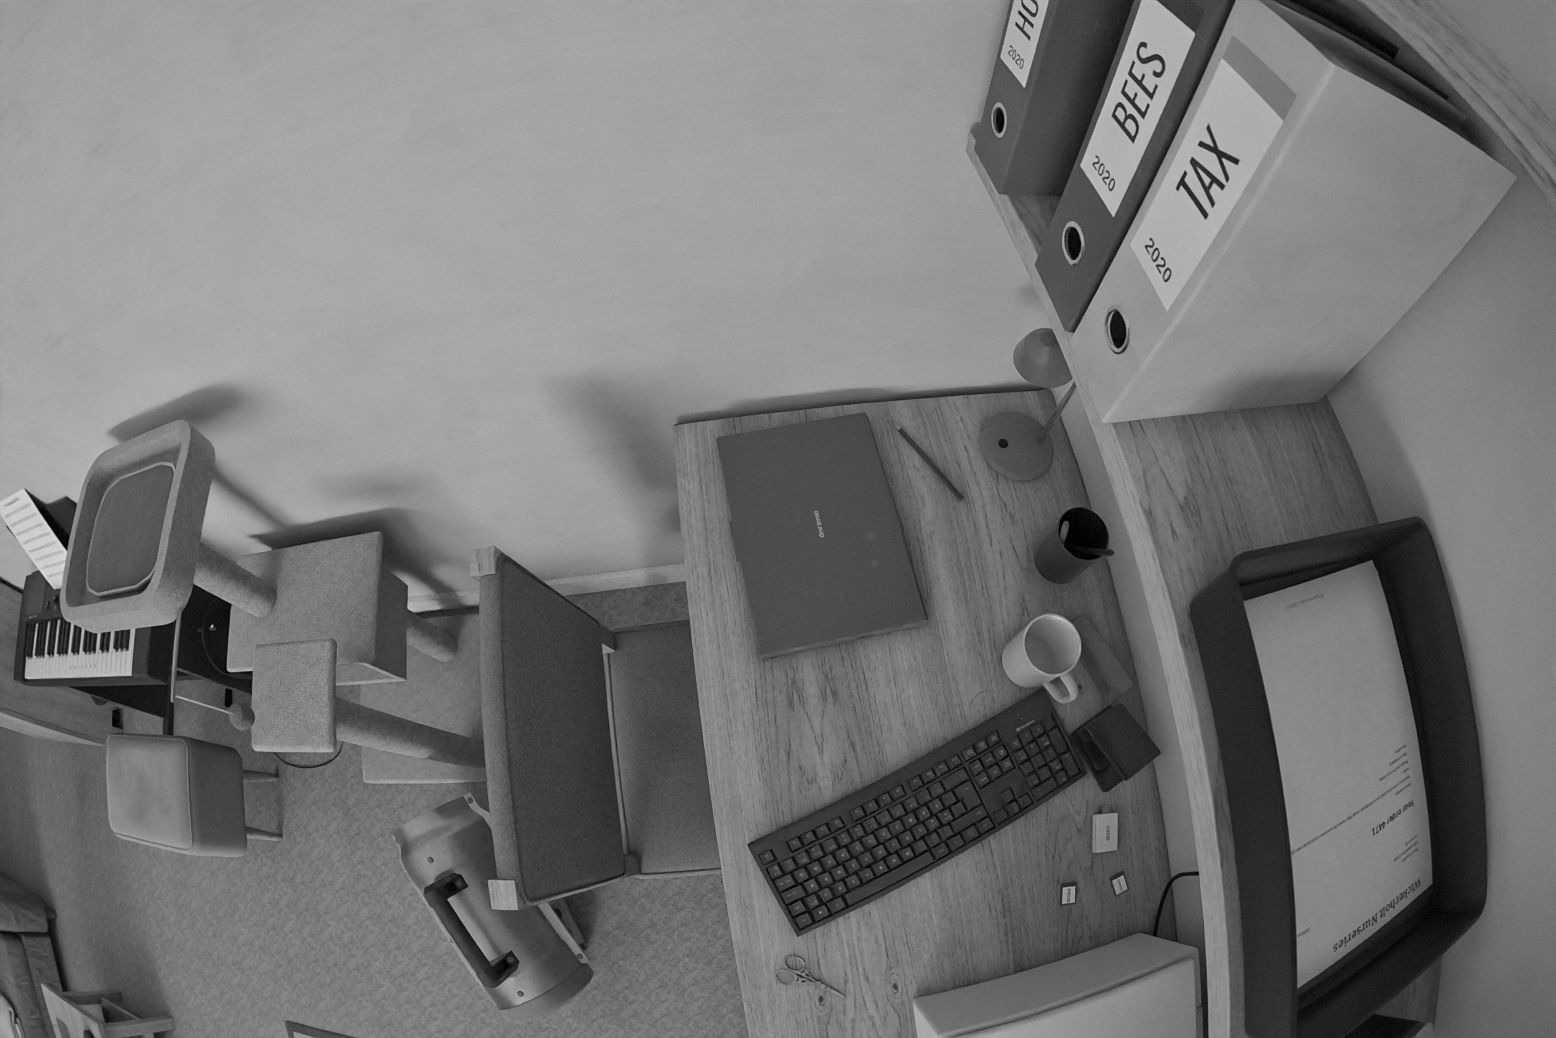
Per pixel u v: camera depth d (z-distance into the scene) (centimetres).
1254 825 31.6
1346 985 27.8
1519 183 18.3
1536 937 17.6
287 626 103.8
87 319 47.2
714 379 97.2
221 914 128.2
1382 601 39.4
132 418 67.9
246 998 118.6
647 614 168.8
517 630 76.7
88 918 113.6
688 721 112.6
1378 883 31.2
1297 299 31.9
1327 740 35.6
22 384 47.9
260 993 120.4
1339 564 40.6
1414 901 30.2
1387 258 27.6
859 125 58.3
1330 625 38.6
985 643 92.0
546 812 72.2
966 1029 59.0
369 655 102.7
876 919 78.3
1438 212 22.7
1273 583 40.1
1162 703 83.6
